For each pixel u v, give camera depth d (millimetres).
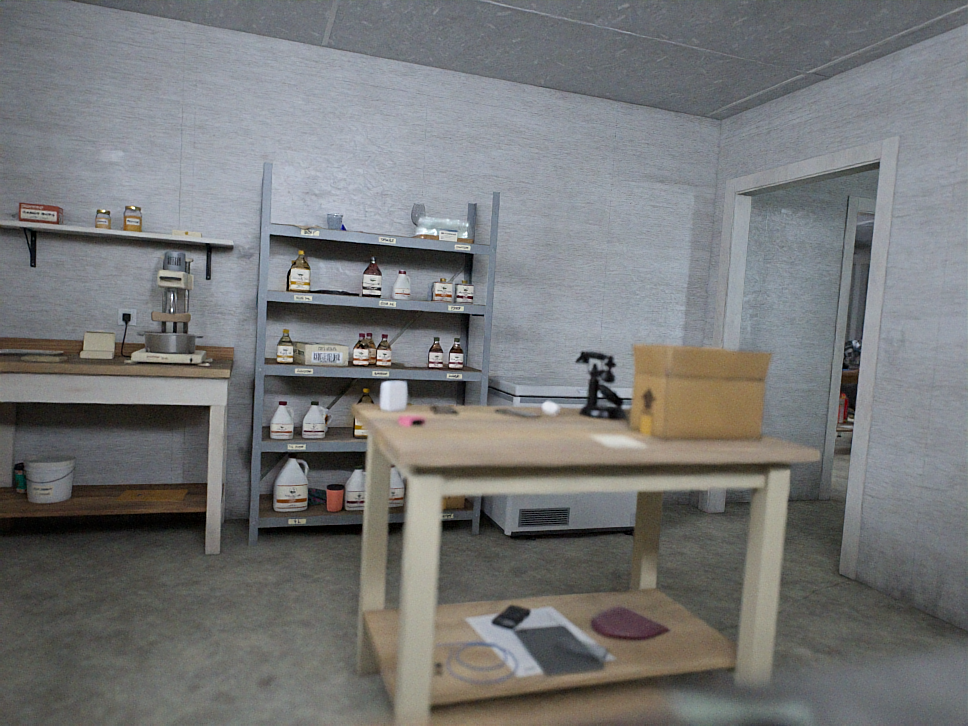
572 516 3770
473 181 4047
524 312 4221
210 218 3607
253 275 3700
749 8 2974
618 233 4382
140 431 3587
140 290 3530
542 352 4283
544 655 1984
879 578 3299
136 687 2091
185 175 3552
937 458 3044
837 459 6872
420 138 3925
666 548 3737
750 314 4763
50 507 3079
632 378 4505
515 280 4184
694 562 3539
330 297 3405
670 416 1907
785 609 3002
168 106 3499
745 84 3879
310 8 3247
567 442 1782
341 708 2048
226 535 3504
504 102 4066
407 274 3968
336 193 3802
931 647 2714
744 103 4199
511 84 4070
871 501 3357
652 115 4387
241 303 3692
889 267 3310
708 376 1941
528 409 2400
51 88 3331
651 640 2137
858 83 3521
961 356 2958
